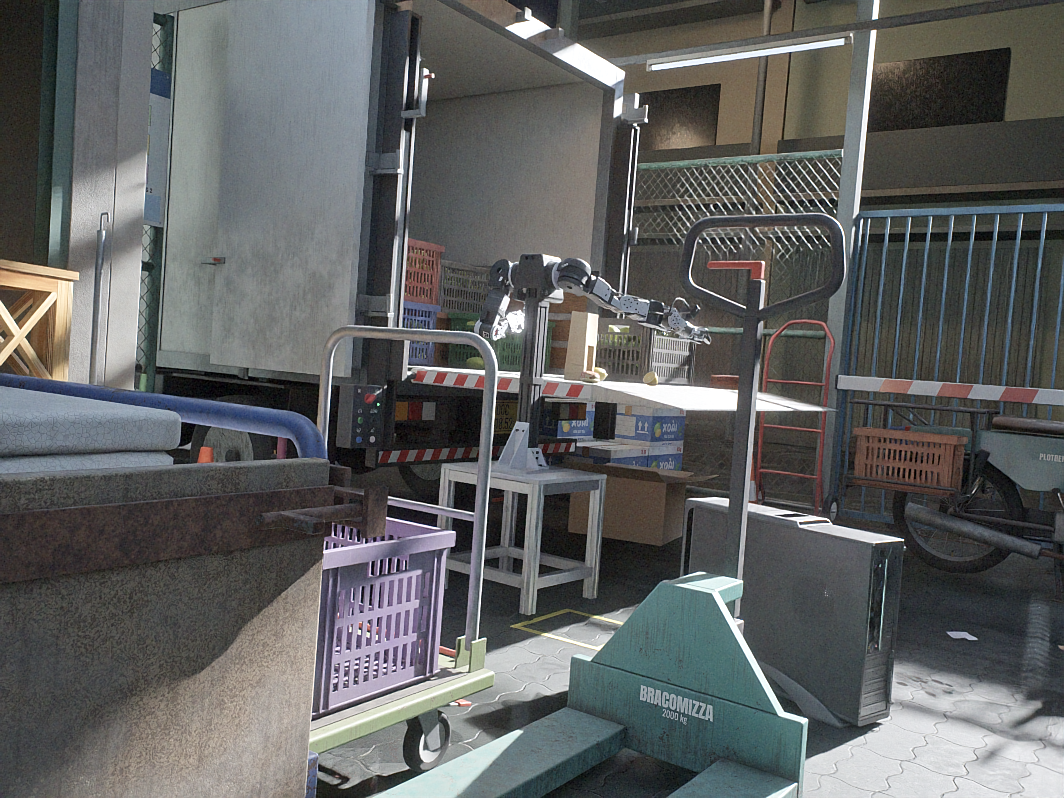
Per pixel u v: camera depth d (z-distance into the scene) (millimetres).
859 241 5975
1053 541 4253
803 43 5346
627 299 3392
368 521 748
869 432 4366
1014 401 4904
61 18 2762
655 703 2050
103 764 611
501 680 2576
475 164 5918
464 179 5966
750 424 2189
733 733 1949
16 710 563
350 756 2031
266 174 4087
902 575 4482
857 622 2410
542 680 2601
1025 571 4852
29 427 635
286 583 720
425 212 6148
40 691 574
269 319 4065
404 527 2006
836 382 5415
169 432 719
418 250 4476
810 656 2509
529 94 5690
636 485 4791
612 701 2111
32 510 558
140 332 4894
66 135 2796
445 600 3371
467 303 5490
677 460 6383
